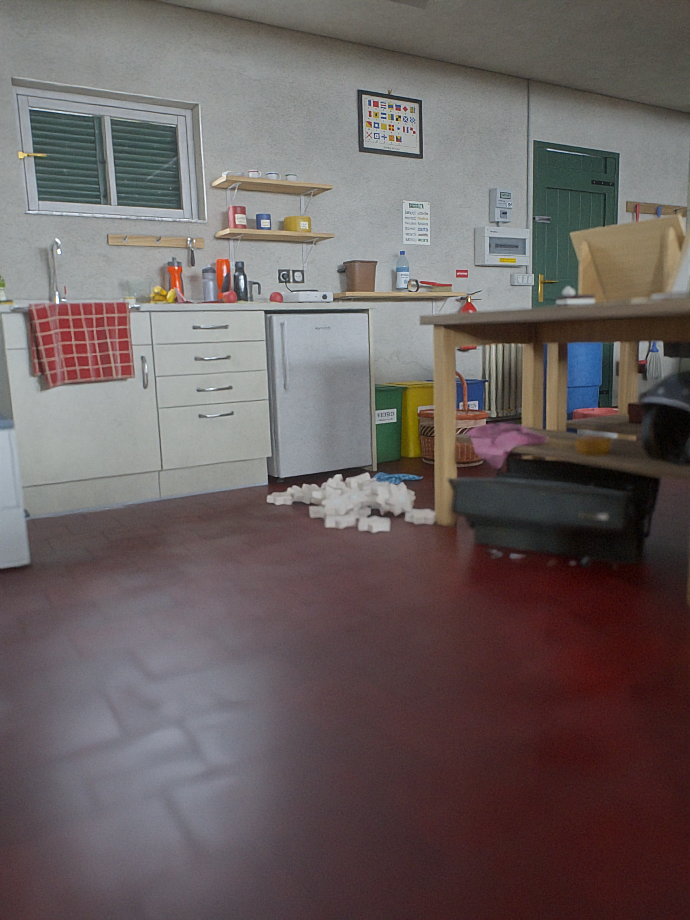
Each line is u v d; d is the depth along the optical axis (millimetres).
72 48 3398
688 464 2042
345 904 944
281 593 2098
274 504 3221
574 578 2144
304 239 4065
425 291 4640
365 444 3846
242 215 3778
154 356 3226
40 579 2294
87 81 3450
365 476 3224
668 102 5459
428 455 4084
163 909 945
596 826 1076
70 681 1593
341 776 1218
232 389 3440
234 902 953
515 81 4797
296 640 1770
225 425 3446
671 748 1268
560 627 1796
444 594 2047
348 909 935
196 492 3480
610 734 1317
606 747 1277
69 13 3373
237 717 1419
